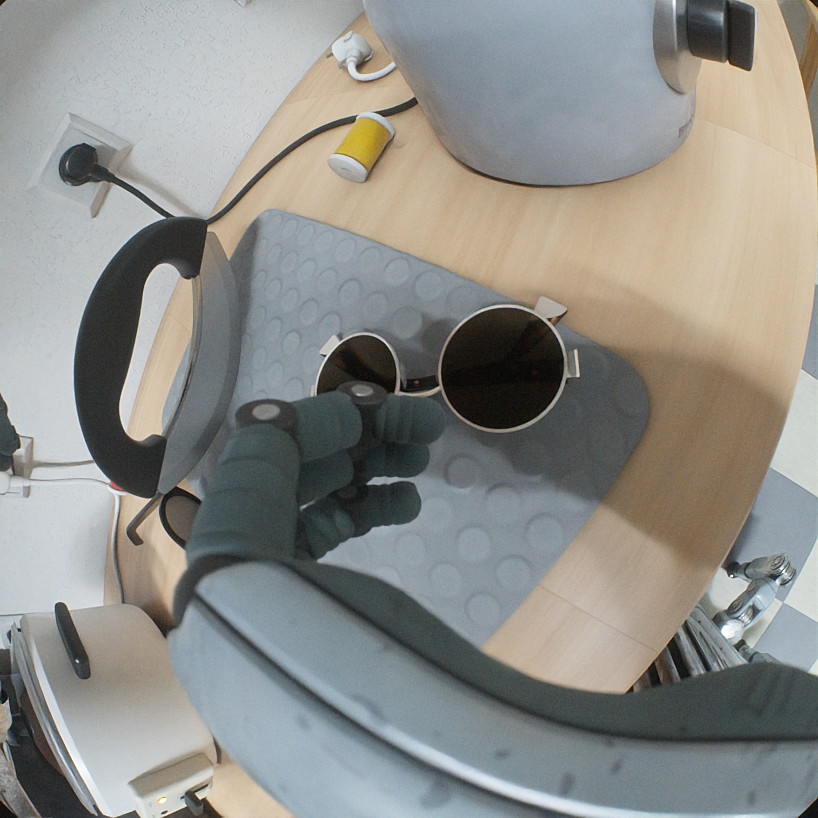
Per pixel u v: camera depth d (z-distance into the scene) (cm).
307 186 25.6
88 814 11.5
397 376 16.9
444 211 19.3
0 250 16.9
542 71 9.0
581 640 13.0
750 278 11.3
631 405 13.3
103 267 26.9
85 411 14.5
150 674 21.0
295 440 6.9
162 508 20.6
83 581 35.6
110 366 15.4
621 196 14.6
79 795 8.4
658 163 13.7
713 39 5.4
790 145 9.4
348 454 8.9
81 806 11.8
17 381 22.9
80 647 16.5
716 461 11.6
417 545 16.8
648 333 13.7
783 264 10.4
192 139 27.4
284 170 27.7
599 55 7.6
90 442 15.0
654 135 11.0
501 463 15.6
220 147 30.3
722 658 44.4
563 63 8.4
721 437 11.6
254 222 27.4
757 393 10.9
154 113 22.7
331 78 28.2
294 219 24.7
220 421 23.7
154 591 29.5
